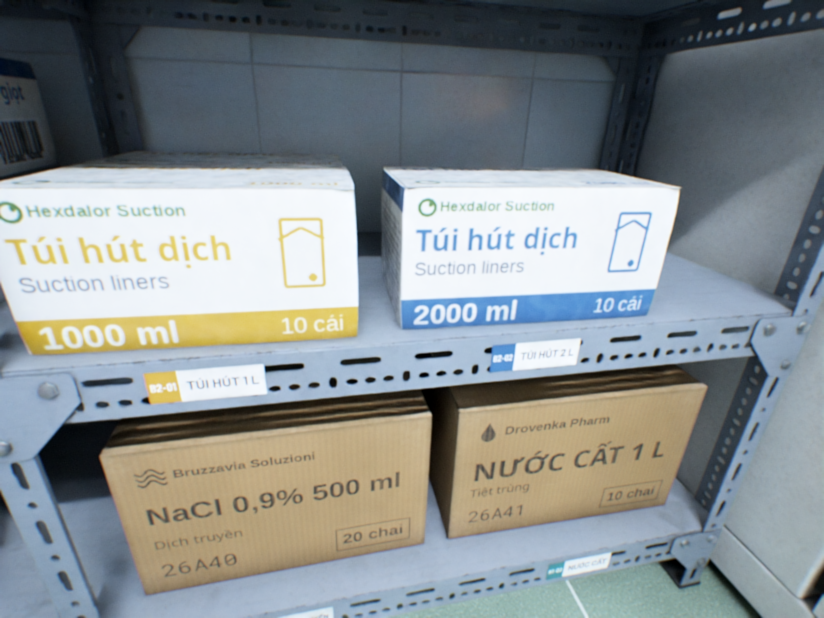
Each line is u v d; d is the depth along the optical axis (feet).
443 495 2.213
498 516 2.177
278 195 1.240
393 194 1.529
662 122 2.674
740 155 2.199
